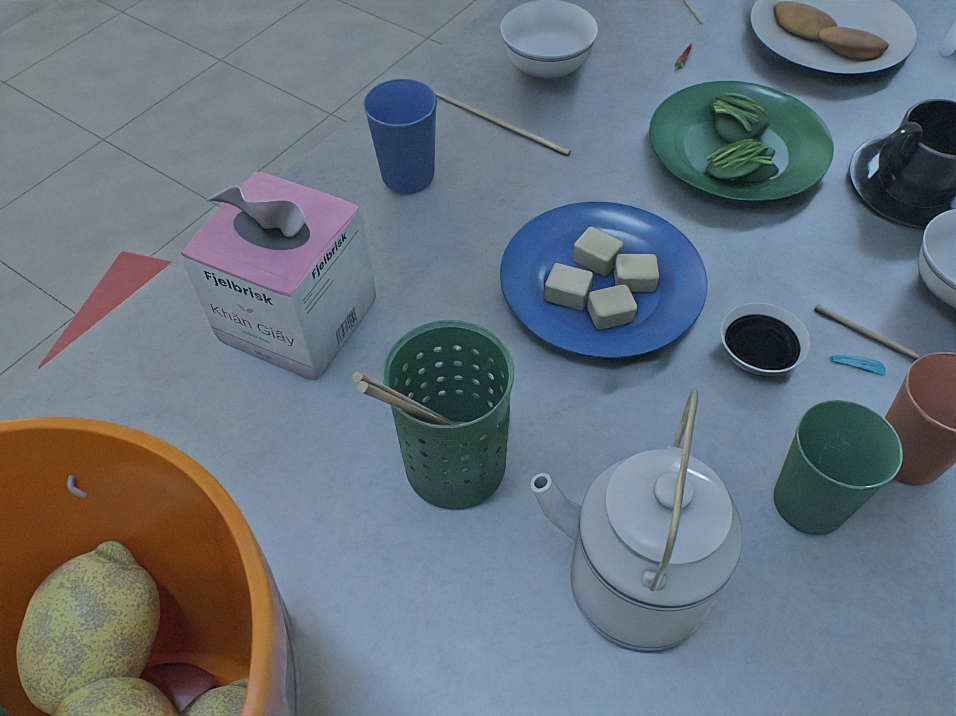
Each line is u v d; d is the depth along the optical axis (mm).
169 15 2437
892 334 806
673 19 1115
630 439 742
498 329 815
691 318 792
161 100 2209
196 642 618
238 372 790
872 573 668
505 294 810
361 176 945
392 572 673
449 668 629
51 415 765
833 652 632
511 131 987
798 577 667
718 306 829
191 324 824
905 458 685
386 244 883
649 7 1132
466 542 687
